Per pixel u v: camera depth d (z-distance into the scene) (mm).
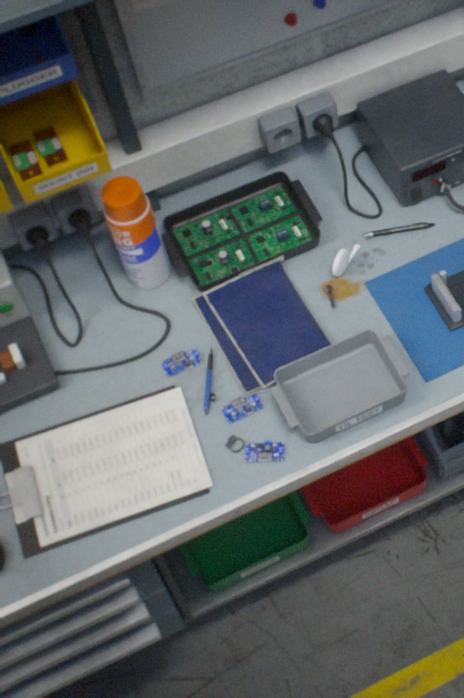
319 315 2447
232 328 2420
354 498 3013
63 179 2145
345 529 2975
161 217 2576
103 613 2335
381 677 2980
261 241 2532
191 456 2281
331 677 2980
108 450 2289
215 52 2401
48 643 2314
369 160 2653
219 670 2991
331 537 2965
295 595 3089
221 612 3067
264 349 2396
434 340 2412
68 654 2384
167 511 2229
